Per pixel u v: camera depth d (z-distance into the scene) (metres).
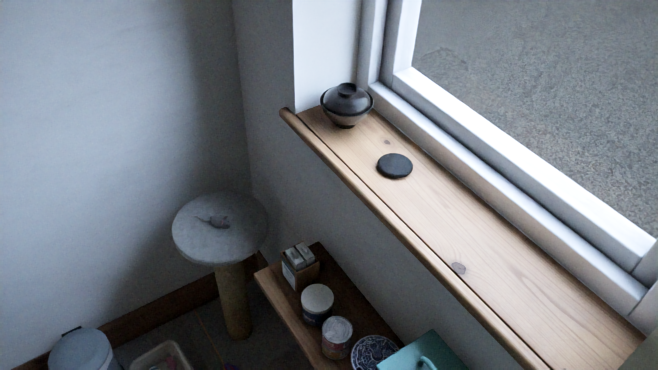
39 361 1.628
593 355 0.772
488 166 0.997
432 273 0.893
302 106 1.186
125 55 1.185
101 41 1.135
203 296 1.902
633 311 0.802
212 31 1.274
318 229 1.344
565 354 0.772
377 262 1.120
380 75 1.200
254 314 1.874
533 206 0.923
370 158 1.080
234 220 1.418
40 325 1.552
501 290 0.852
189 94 1.349
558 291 0.853
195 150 1.477
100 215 1.426
